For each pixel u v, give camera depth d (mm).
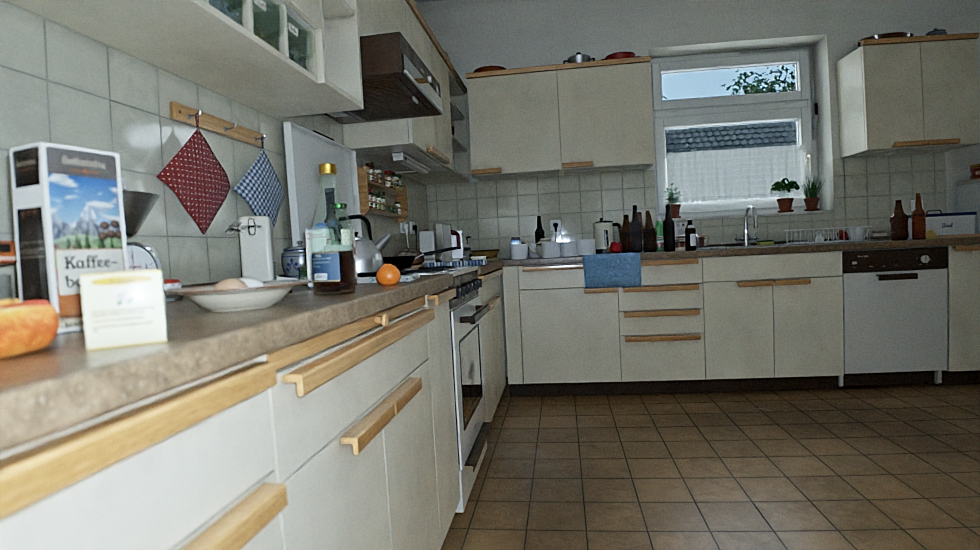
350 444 904
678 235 3642
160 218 1257
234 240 1551
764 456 2206
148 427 426
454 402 1758
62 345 518
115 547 418
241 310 806
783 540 1579
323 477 797
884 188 3447
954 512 1642
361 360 896
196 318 720
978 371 2955
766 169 3695
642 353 3153
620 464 2226
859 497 1798
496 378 2840
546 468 2231
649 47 3612
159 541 466
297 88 1497
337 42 1740
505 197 3804
